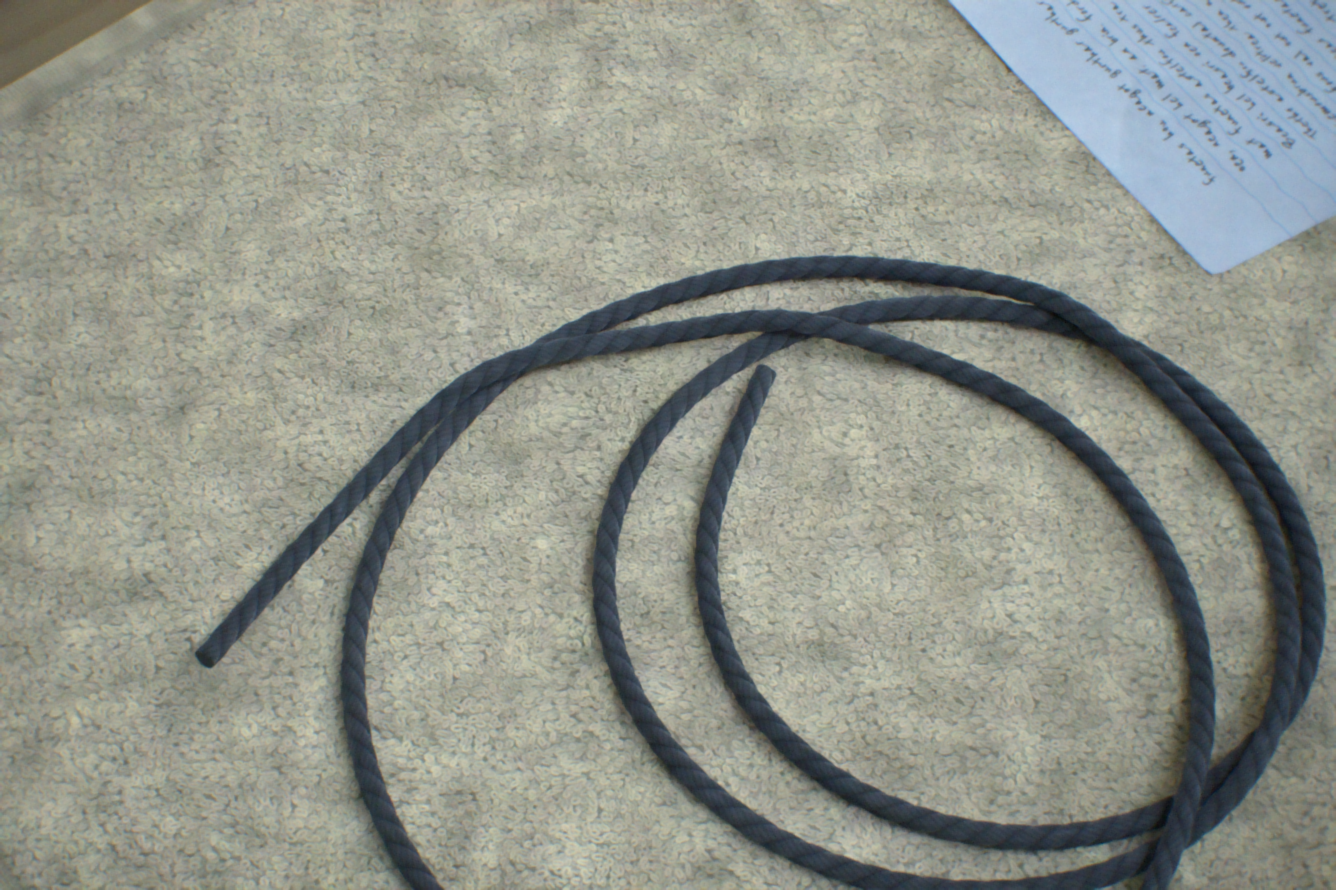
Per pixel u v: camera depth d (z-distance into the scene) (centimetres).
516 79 65.5
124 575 57.1
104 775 54.4
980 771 54.9
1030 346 61.2
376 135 64.4
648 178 63.8
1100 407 60.2
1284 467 59.4
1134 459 59.4
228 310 61.2
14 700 55.3
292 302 61.4
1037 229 63.2
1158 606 57.2
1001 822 54.2
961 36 66.7
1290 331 61.6
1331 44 67.2
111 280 61.7
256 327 61.0
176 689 55.5
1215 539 58.2
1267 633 56.9
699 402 60.0
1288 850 54.0
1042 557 57.9
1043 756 55.1
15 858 53.3
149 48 65.8
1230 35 67.1
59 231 62.5
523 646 56.3
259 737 54.9
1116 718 55.6
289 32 66.2
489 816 54.0
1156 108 65.3
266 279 61.8
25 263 61.9
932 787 54.6
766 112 65.1
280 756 54.7
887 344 60.4
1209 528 58.4
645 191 63.6
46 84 65.1
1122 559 57.9
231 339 60.8
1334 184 64.1
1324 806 54.6
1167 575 57.3
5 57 66.1
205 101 64.9
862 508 58.5
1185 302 62.0
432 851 53.6
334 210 63.0
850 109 65.2
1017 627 56.9
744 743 55.1
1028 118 65.2
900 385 60.4
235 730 55.0
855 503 58.6
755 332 61.2
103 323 61.0
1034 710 55.7
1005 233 63.1
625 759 54.8
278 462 58.9
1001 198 63.7
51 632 56.3
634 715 55.0
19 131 64.2
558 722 55.3
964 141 64.7
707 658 56.2
